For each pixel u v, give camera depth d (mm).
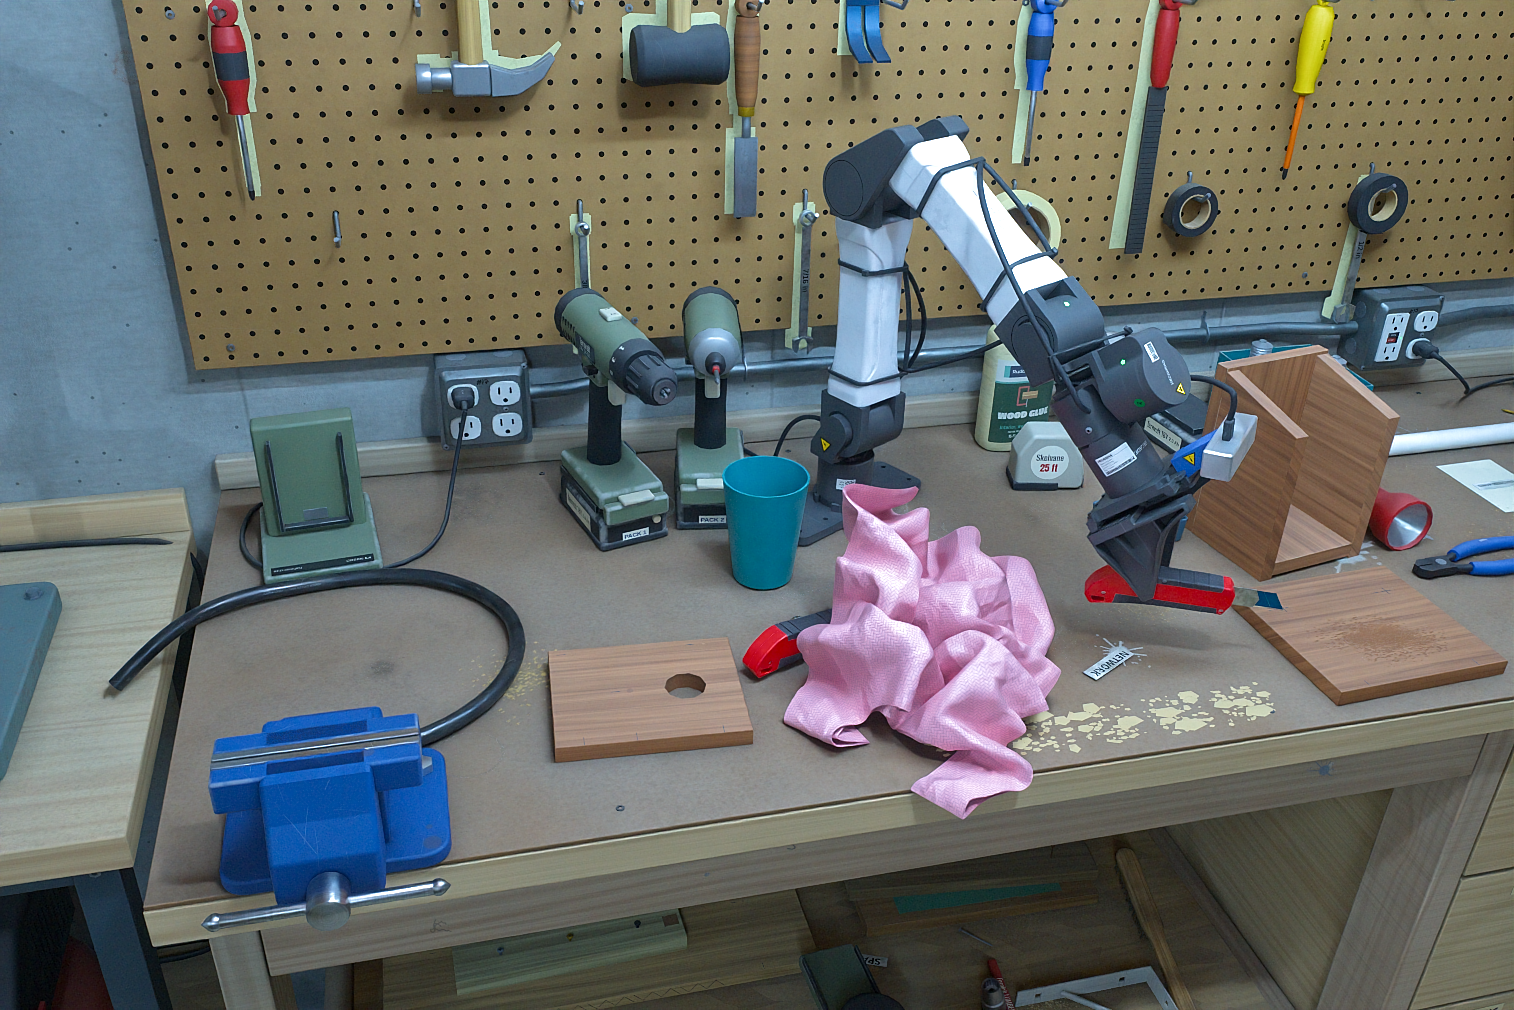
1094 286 1666
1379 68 1612
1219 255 1688
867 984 1650
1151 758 1176
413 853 1023
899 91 1480
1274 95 1596
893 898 1870
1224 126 1600
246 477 1519
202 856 1034
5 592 1373
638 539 1443
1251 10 1535
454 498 1521
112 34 1286
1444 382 1881
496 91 1335
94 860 1125
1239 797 1286
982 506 1540
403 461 1557
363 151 1373
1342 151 1657
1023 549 1460
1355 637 1304
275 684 1220
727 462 1474
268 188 1368
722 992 1746
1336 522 1468
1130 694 1243
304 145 1356
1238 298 1757
